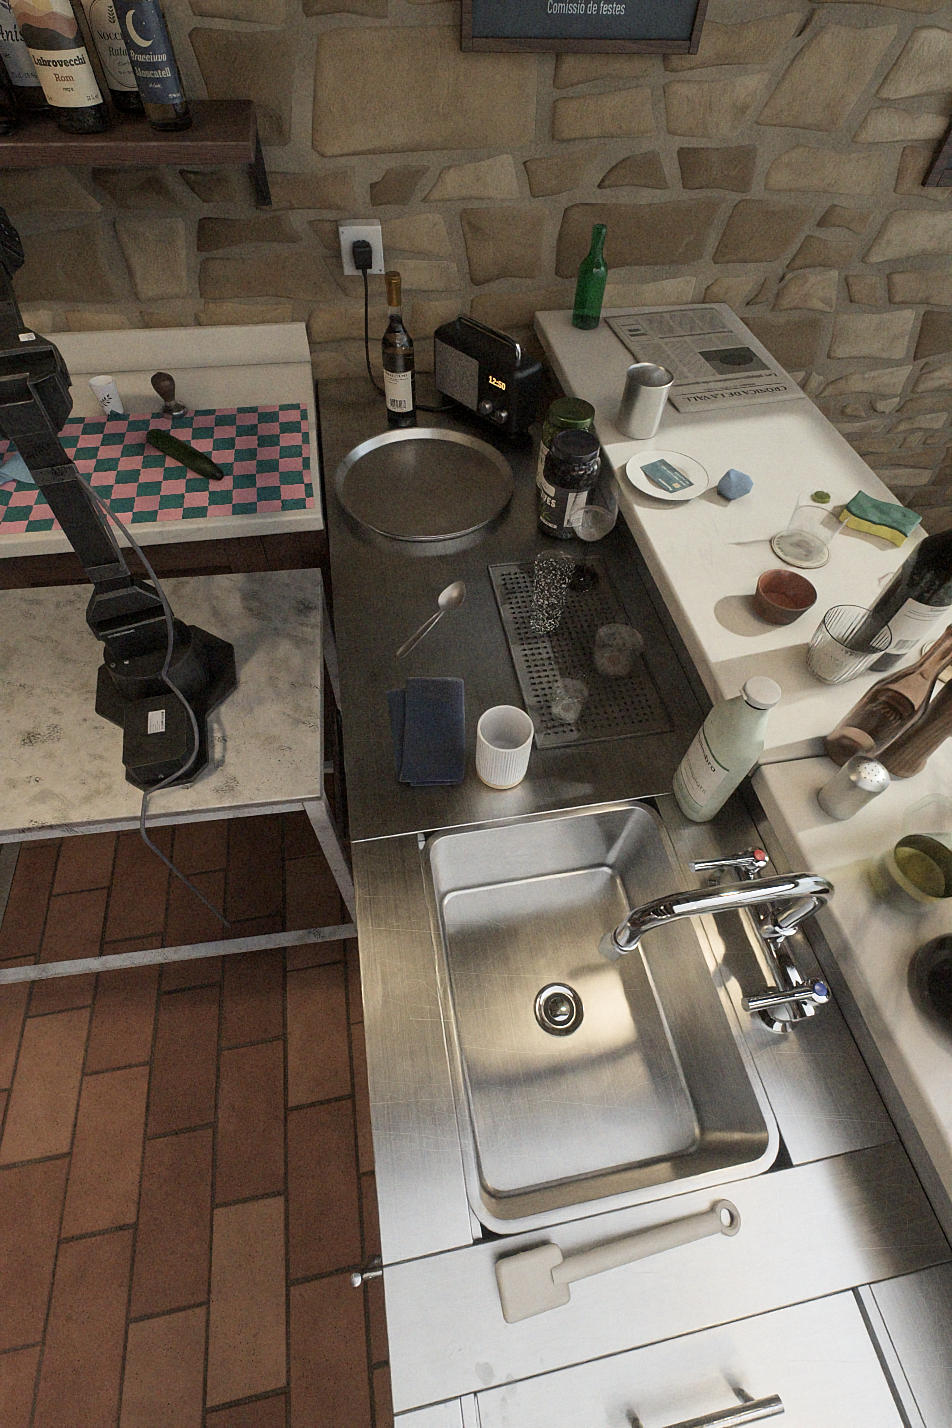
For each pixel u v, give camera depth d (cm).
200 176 119.4
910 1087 61.0
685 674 105.1
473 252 137.5
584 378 131.5
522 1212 66.0
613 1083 87.8
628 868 100.8
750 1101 71.6
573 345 139.3
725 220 142.0
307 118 116.1
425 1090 69.4
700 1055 82.8
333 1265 126.8
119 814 86.9
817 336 167.6
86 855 172.9
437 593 112.7
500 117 120.3
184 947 140.8
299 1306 123.2
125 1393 115.7
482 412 138.0
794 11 116.3
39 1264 125.2
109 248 126.2
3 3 91.9
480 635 107.4
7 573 115.8
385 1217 63.1
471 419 144.6
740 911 82.0
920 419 195.2
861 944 67.2
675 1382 57.8
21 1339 119.2
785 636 92.1
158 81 94.2
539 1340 58.5
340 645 105.0
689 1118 85.8
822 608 95.7
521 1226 63.1
